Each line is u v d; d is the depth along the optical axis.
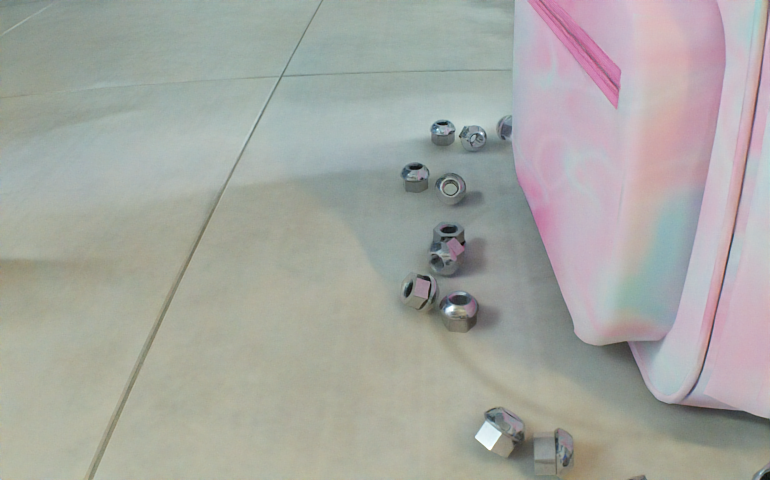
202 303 0.462
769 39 0.235
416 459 0.346
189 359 0.415
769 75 0.240
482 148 0.629
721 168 0.275
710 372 0.310
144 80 0.853
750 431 0.342
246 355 0.417
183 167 0.635
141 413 0.378
